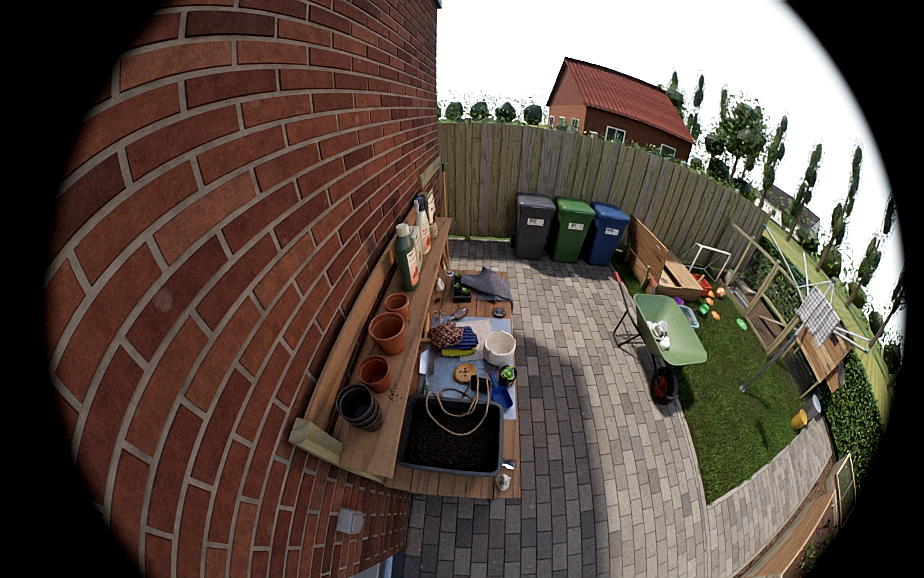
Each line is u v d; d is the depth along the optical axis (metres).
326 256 0.560
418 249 1.005
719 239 3.207
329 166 0.500
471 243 3.765
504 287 1.553
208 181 0.186
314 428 0.406
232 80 0.143
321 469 0.478
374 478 0.677
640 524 1.053
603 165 2.838
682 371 2.046
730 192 2.576
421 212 1.034
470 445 0.843
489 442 0.857
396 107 0.842
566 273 3.263
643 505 1.164
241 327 0.293
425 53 1.007
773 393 1.511
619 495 1.272
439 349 1.253
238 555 0.123
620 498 1.253
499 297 1.520
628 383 2.009
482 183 3.207
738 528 0.620
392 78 0.714
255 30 0.115
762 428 1.268
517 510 1.285
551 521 1.207
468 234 3.766
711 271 3.515
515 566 0.970
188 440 0.144
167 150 0.095
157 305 0.129
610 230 2.965
